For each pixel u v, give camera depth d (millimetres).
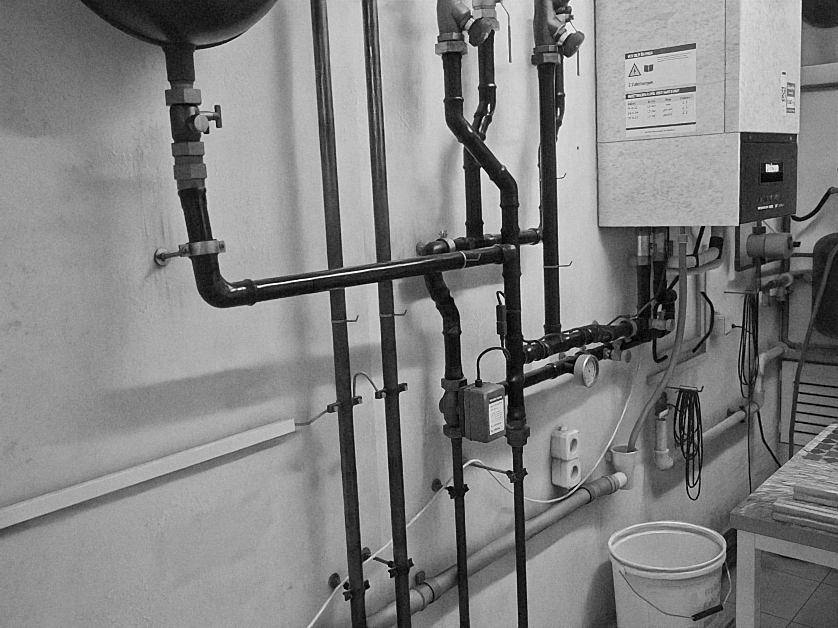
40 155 1117
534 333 2054
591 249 2236
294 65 1433
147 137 1234
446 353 1699
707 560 2334
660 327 2233
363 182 1576
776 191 2168
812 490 1591
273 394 1445
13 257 1099
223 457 1375
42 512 1135
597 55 2172
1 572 1114
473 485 1903
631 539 2375
